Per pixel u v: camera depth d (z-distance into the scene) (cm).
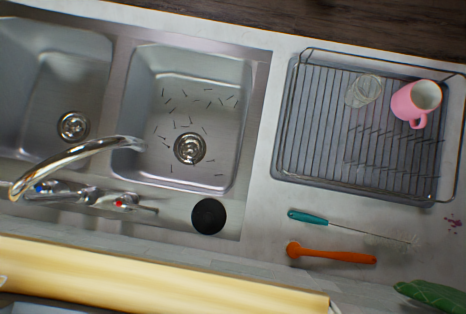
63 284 59.4
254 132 85.4
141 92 98.6
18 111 102.5
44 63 107.2
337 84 86.3
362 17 183.3
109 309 59.2
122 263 59.7
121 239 78.3
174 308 59.1
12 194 49.9
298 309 59.1
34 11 88.0
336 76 86.5
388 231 83.5
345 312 55.0
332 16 183.3
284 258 82.8
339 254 80.4
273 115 86.0
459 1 184.0
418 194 83.9
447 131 85.7
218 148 105.2
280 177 84.2
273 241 83.2
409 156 84.7
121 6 88.4
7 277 59.5
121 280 59.4
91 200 80.0
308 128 85.3
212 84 106.7
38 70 106.9
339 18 183.2
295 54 87.4
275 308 59.1
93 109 106.3
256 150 85.2
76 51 104.5
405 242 79.6
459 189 84.4
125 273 59.6
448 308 53.8
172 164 104.8
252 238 83.2
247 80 97.4
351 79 86.4
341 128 85.3
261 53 87.2
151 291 59.3
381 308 61.2
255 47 87.5
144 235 83.3
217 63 92.2
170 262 65.5
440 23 183.0
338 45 87.6
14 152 101.6
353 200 84.1
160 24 88.0
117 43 87.3
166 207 83.7
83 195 76.3
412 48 181.8
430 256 83.0
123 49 87.2
